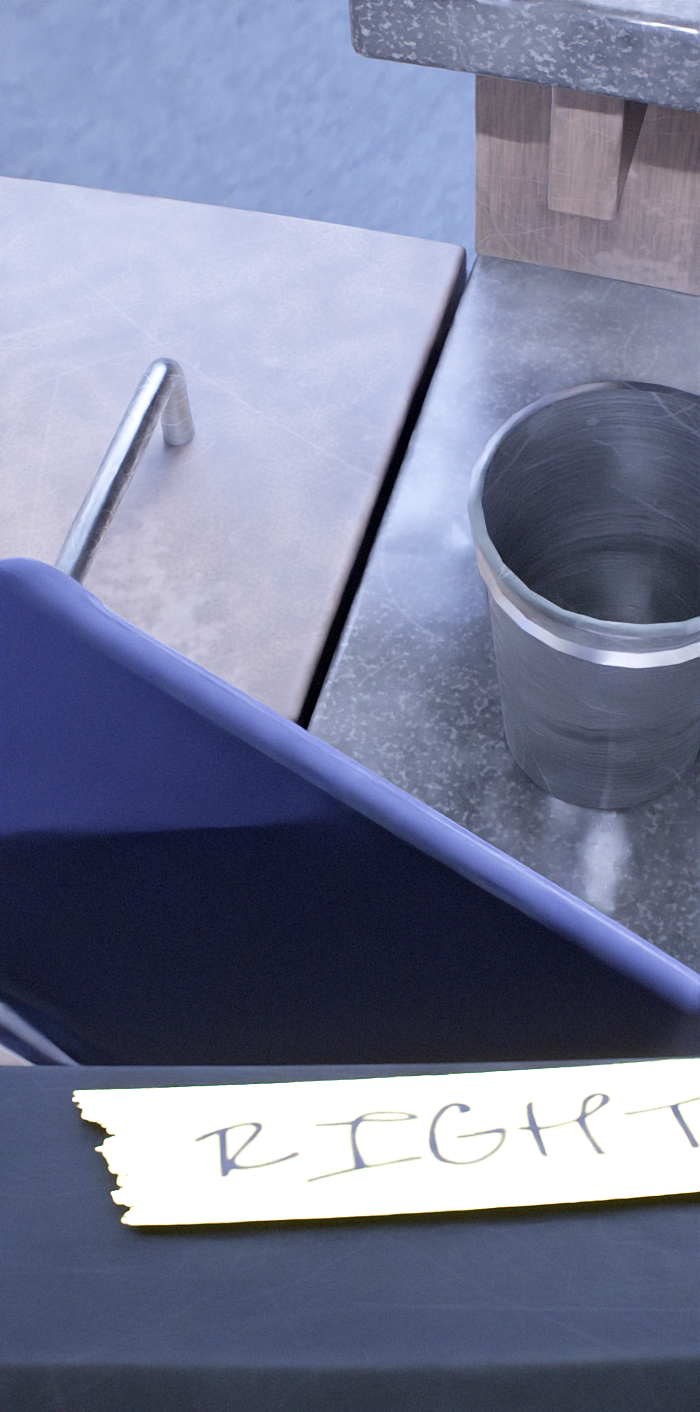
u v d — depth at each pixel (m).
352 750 0.497
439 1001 0.118
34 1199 0.065
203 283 0.591
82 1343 0.056
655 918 0.467
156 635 0.519
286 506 0.541
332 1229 0.063
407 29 0.372
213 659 0.514
